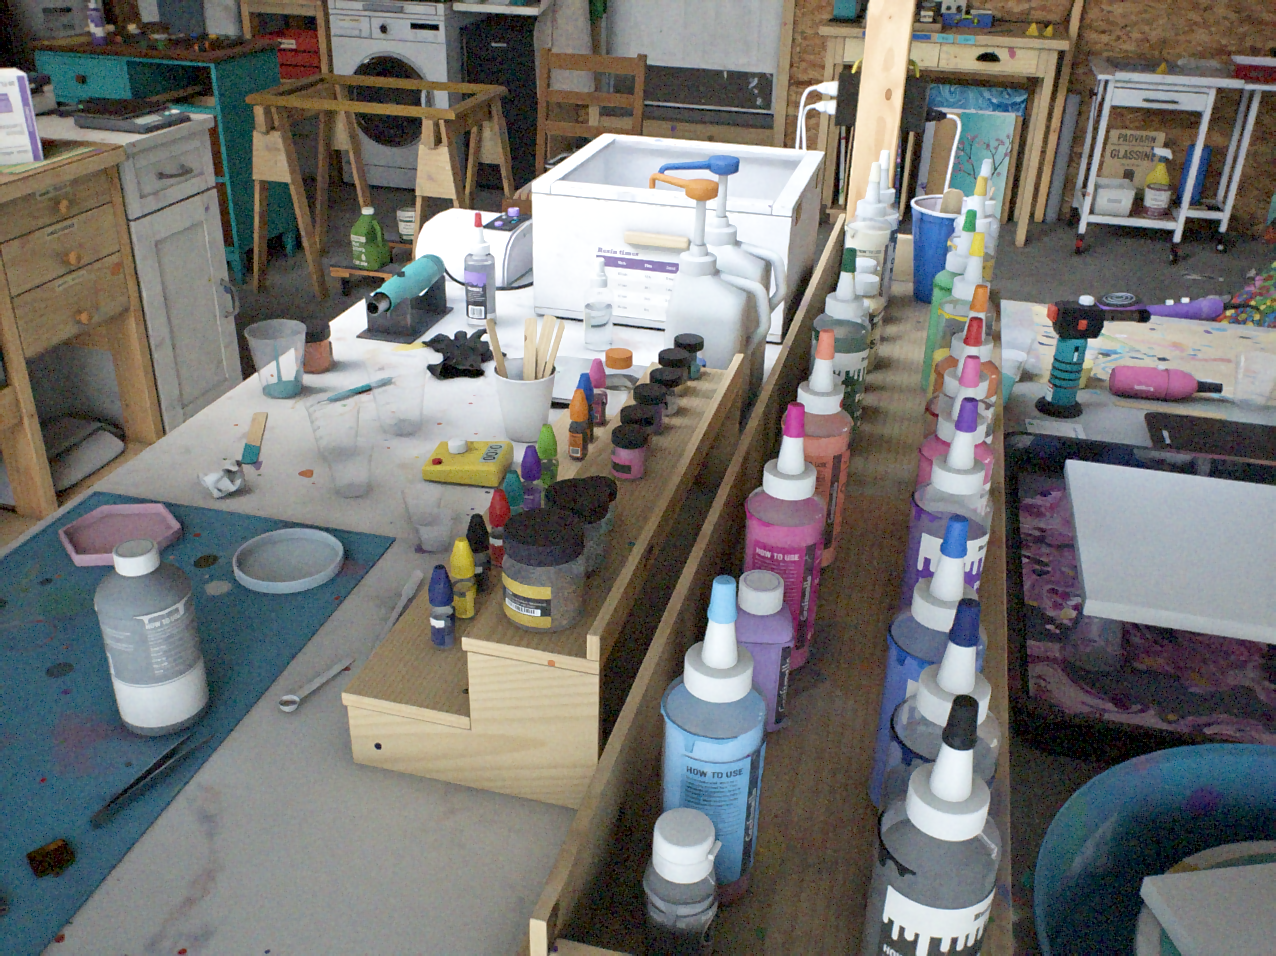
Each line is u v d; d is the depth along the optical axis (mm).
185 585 963
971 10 5434
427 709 927
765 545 769
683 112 6209
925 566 794
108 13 6727
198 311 3279
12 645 1099
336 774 960
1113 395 1747
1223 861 824
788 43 5849
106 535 1272
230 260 4655
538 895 854
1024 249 5430
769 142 6086
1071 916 866
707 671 574
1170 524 1240
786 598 783
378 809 927
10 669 1067
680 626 751
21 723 1003
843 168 5706
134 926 821
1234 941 740
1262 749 893
